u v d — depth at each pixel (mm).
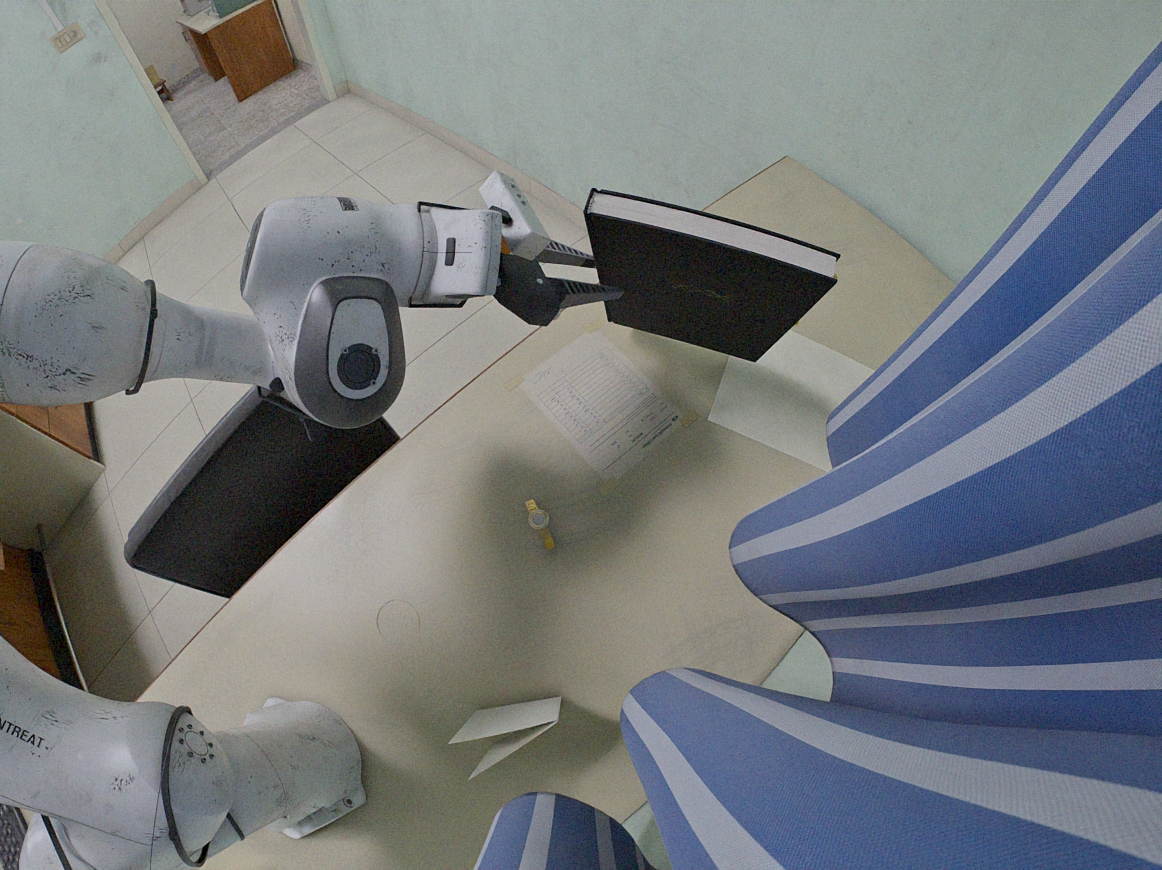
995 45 402
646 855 351
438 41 1479
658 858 331
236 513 558
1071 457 78
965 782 55
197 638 513
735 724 160
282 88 2531
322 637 533
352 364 303
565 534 596
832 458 398
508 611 558
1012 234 169
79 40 867
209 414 1477
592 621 555
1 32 577
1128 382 57
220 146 2248
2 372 136
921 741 84
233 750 295
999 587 132
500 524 599
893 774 74
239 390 1517
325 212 279
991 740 66
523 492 616
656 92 1074
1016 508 101
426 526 596
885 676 257
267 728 377
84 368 184
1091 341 67
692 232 358
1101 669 95
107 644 1100
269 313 279
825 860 59
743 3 701
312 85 2491
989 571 126
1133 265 52
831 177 900
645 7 865
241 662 508
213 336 319
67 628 1090
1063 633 114
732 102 941
